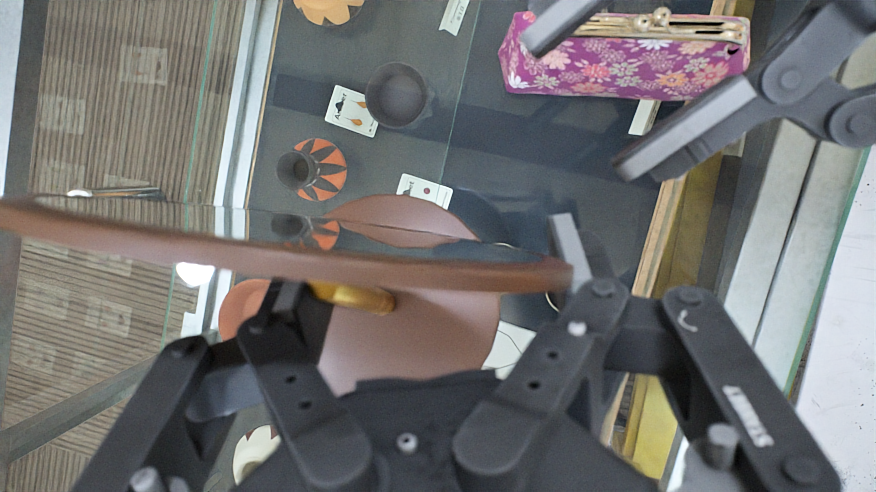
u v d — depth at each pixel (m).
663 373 0.148
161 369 0.149
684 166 0.168
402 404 0.129
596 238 0.178
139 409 0.138
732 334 0.130
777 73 0.152
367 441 0.110
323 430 0.114
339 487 0.104
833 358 0.505
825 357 0.506
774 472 0.102
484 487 0.103
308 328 0.171
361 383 0.137
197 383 0.148
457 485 0.109
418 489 0.111
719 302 0.139
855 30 0.146
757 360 0.123
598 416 0.141
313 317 0.177
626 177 0.171
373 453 0.118
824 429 0.513
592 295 0.148
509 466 0.101
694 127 0.161
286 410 0.124
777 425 0.110
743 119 0.161
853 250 0.492
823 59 0.149
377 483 0.111
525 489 0.106
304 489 0.114
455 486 0.109
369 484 0.108
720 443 0.109
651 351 0.146
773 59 0.153
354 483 0.105
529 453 0.106
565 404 0.118
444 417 0.124
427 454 0.117
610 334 0.137
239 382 0.156
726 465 0.111
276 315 0.160
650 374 0.149
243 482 0.118
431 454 0.117
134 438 0.130
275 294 0.178
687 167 0.168
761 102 0.159
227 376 0.155
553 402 0.115
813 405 0.512
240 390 0.158
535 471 0.110
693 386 0.129
